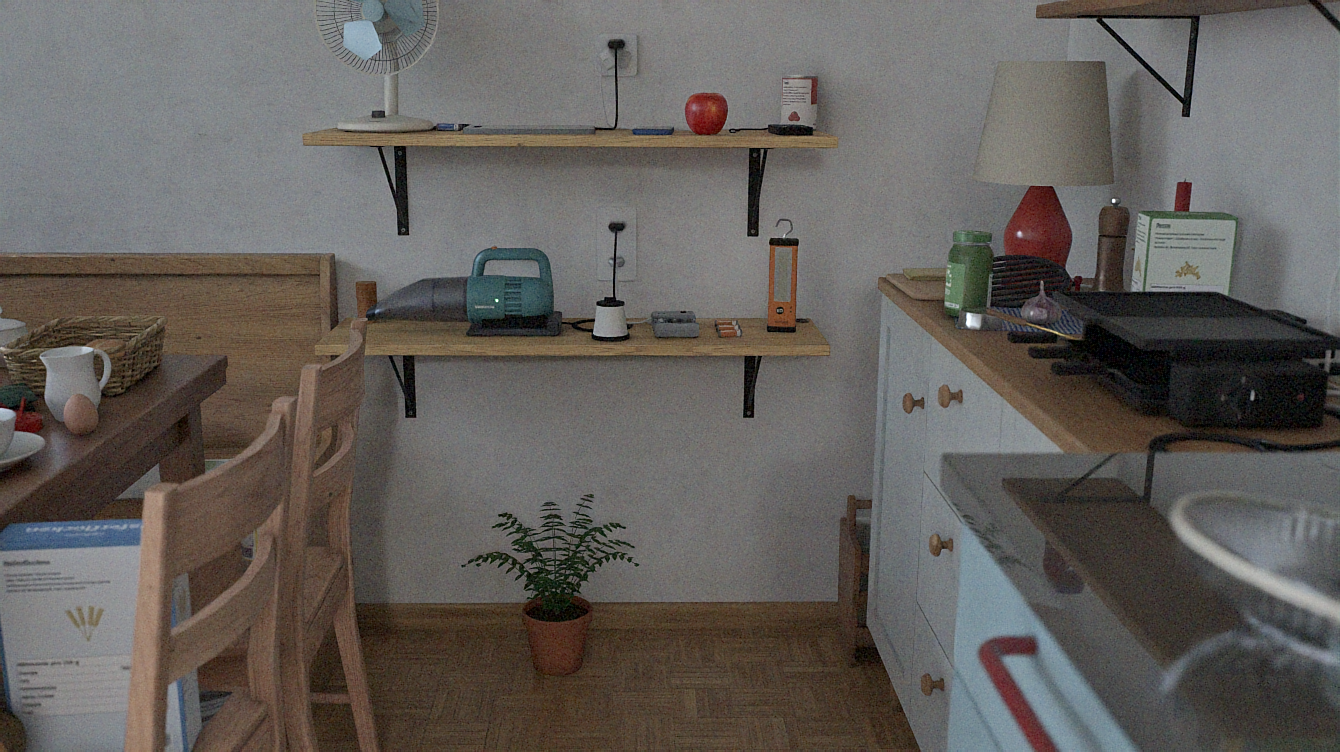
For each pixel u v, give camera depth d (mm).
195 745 1482
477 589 2849
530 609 2695
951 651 1867
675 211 2661
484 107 2601
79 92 2575
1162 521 913
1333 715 637
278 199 2635
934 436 1973
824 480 2808
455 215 2652
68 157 2605
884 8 2575
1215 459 1062
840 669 2678
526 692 2570
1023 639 882
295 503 1707
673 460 2789
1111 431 1361
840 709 2510
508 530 2818
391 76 2480
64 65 2562
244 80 2577
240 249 2657
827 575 2861
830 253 2690
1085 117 2090
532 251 2513
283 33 2558
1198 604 770
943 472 1065
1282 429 1373
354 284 2681
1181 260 1729
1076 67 2079
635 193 2650
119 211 2633
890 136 2635
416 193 2639
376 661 2700
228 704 1578
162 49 2559
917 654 2088
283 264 2610
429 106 2598
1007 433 1591
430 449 2770
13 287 2625
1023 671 912
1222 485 994
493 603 2853
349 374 1803
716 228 2671
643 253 2680
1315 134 1662
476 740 2384
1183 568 826
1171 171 2104
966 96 2620
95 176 2615
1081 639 739
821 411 2771
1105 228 2051
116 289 2631
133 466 1933
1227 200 1906
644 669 2672
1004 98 2135
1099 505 946
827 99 2614
